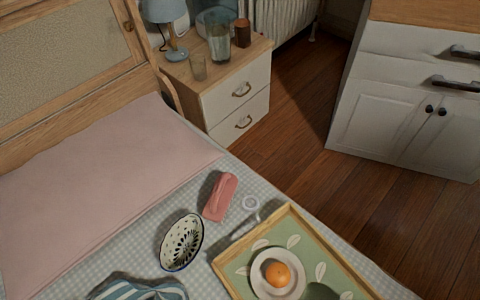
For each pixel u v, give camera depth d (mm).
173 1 1013
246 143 1645
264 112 1620
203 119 1248
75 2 815
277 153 1593
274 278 654
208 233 785
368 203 1387
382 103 1229
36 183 765
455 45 943
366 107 1276
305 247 741
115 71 1026
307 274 701
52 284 722
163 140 842
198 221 757
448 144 1277
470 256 1218
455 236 1272
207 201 789
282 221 787
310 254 730
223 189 809
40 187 753
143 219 820
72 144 838
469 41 927
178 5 1026
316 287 683
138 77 1087
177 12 1032
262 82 1419
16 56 783
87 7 848
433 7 975
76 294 705
